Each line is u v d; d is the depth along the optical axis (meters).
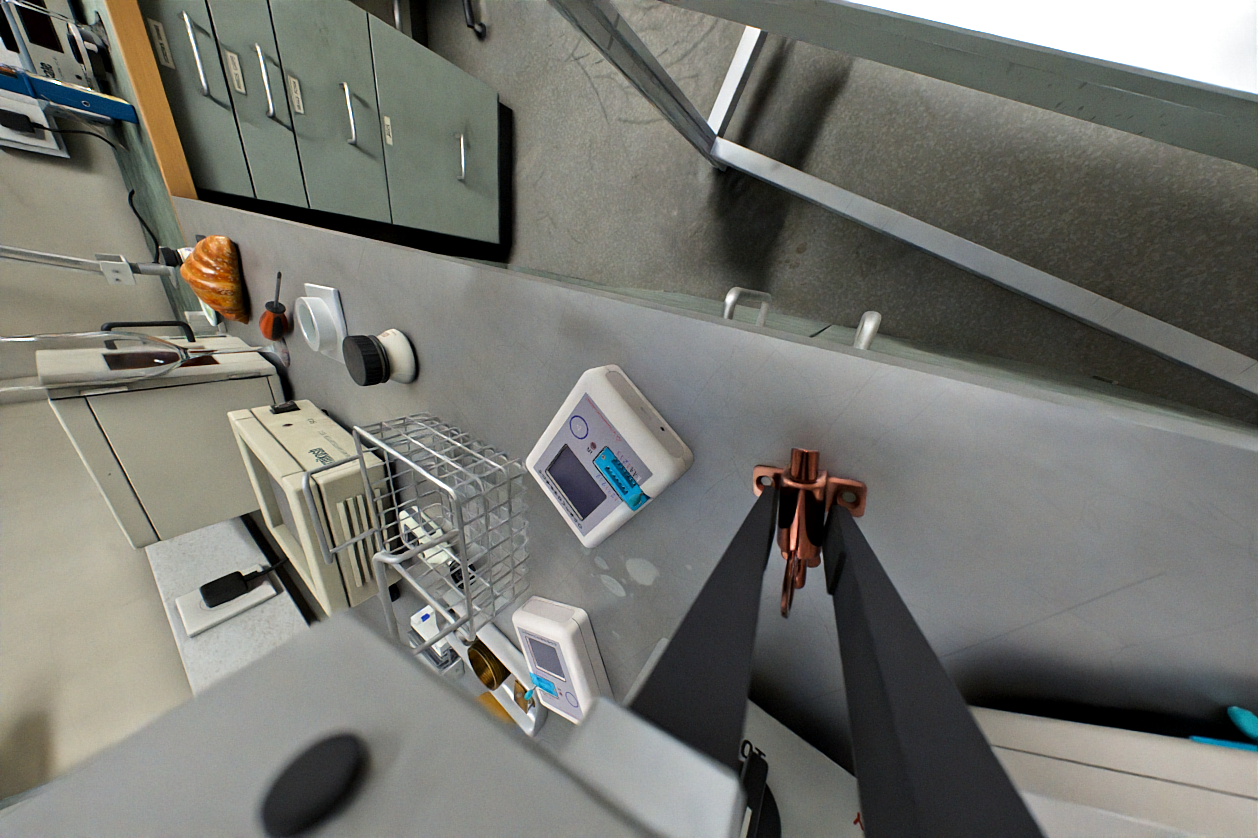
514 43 1.136
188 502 0.475
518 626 0.262
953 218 0.690
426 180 1.006
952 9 0.179
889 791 0.052
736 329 0.139
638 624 0.220
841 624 0.092
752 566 0.088
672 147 0.949
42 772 0.357
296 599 0.557
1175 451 0.087
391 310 0.292
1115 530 0.096
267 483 0.430
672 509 0.181
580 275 1.233
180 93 0.636
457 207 1.101
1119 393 0.377
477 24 1.165
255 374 0.486
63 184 0.853
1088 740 0.096
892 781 0.052
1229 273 0.541
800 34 0.247
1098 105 0.183
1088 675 0.107
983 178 0.655
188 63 0.633
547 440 0.186
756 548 0.096
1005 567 0.111
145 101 0.600
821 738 0.167
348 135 0.840
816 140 0.776
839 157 0.762
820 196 0.688
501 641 0.327
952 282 0.715
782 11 0.234
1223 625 0.090
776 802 0.137
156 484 0.446
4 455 0.728
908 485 0.120
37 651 0.445
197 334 0.905
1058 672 0.111
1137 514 0.093
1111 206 0.585
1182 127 0.171
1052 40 0.165
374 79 0.850
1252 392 0.481
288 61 0.727
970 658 0.123
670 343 0.157
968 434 0.108
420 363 0.289
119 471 0.418
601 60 0.994
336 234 0.318
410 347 0.285
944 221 0.698
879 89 0.701
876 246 0.766
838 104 0.740
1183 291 0.568
